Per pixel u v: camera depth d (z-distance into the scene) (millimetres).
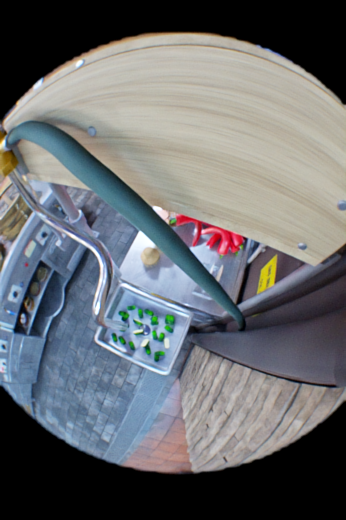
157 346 606
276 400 147
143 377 1222
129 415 1012
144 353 591
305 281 196
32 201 183
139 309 654
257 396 201
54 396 957
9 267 726
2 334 620
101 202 2024
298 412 89
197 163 92
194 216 136
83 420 876
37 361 1027
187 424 392
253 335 217
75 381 1117
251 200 100
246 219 116
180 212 138
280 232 111
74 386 1086
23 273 883
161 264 691
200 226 711
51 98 55
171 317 634
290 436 54
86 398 1042
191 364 966
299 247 112
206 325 945
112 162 111
